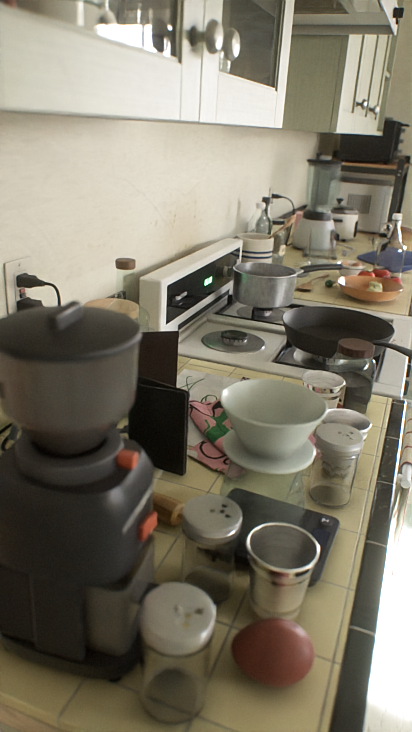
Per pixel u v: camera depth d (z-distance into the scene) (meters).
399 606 1.859
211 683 0.548
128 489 0.494
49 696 0.526
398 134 3.191
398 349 1.188
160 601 0.500
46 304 1.056
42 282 0.948
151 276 1.310
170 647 0.467
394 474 0.902
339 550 0.732
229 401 0.692
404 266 2.263
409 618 1.815
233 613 0.628
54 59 0.428
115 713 0.515
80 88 0.465
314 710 0.528
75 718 0.508
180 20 0.614
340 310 1.459
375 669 1.635
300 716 0.522
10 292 0.948
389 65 2.726
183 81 0.640
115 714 0.514
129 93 0.537
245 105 0.851
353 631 0.613
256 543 0.631
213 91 0.726
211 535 0.594
